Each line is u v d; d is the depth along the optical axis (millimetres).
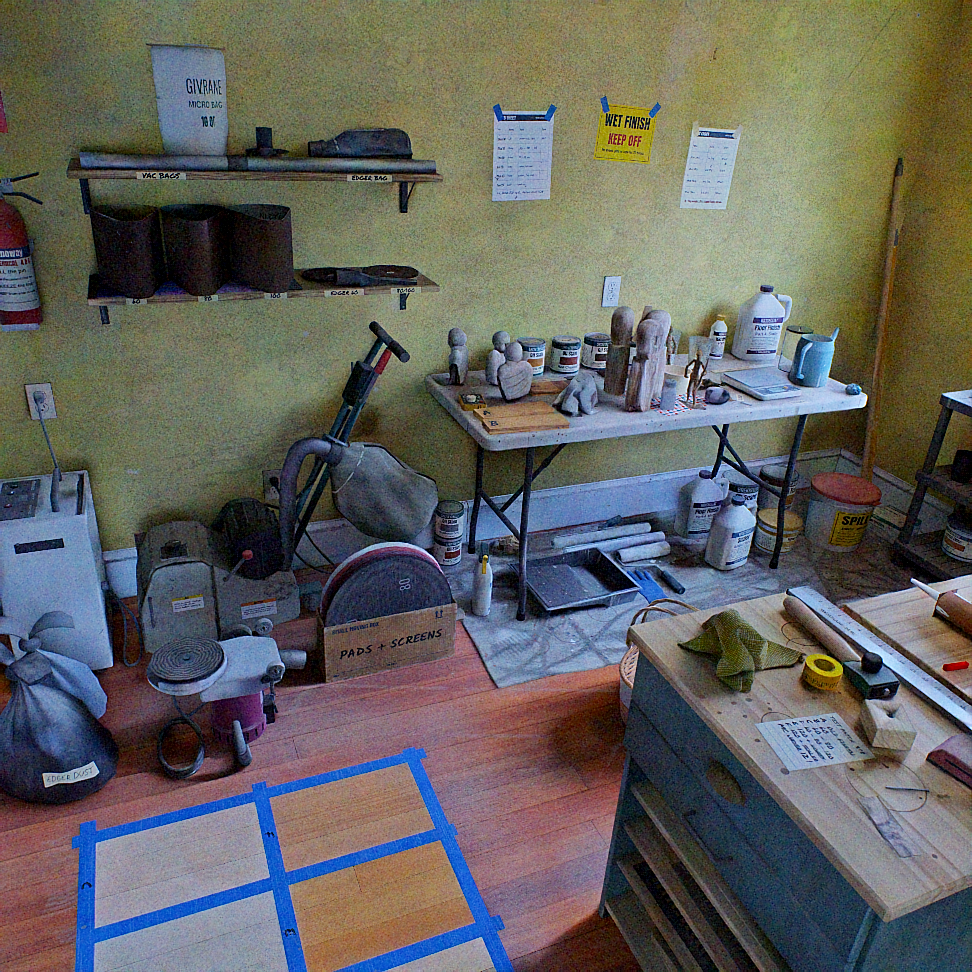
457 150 2648
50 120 2200
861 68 3090
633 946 1726
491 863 1969
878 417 3663
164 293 2235
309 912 1830
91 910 1805
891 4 3021
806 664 1396
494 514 3316
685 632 1506
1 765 2007
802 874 1167
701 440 3601
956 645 1515
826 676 1368
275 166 2194
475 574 2822
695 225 3112
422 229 2717
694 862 1506
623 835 1741
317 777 2179
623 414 2661
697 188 3043
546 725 2402
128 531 2782
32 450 2550
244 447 2810
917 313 3485
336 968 1719
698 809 1394
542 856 1995
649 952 1716
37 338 2418
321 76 2404
